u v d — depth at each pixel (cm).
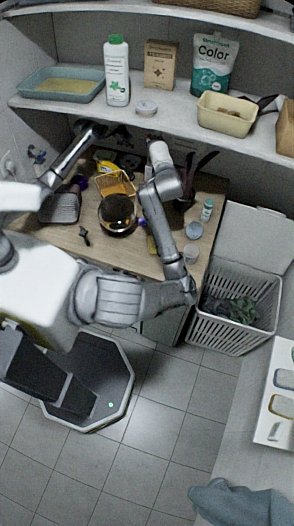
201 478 146.7
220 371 180.1
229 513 72.2
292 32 58.9
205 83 91.1
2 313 57.7
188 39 92.2
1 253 53.6
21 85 95.4
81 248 118.0
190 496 115.1
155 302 69.3
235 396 168.7
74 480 144.6
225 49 81.1
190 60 99.2
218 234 146.3
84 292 59.7
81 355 158.7
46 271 58.7
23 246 61.8
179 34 91.5
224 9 61.3
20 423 159.9
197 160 138.8
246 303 166.2
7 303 54.9
